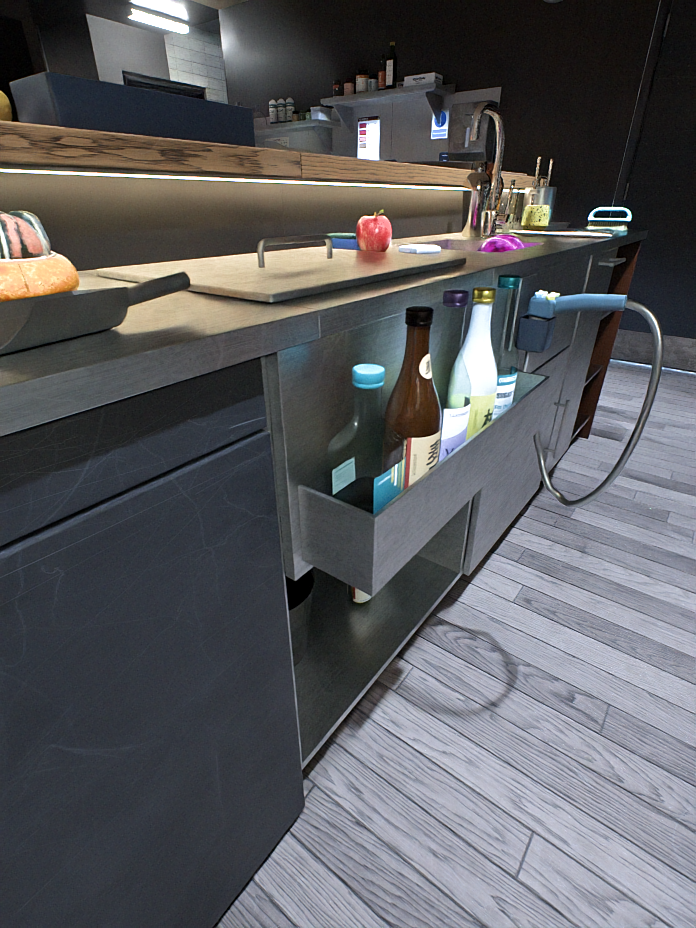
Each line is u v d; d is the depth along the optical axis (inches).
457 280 28.41
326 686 39.28
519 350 42.89
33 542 13.52
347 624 45.04
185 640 19.59
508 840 33.83
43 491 13.46
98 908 20.19
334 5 142.28
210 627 20.58
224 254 38.22
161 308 19.73
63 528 14.10
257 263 30.16
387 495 22.56
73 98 27.55
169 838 22.71
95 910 20.08
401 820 34.91
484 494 47.19
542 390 36.15
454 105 129.18
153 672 18.69
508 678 45.31
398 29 134.57
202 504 18.13
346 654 42.06
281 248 42.69
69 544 14.37
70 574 14.69
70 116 27.69
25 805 15.85
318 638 43.59
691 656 47.55
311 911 30.44
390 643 43.10
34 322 13.21
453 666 46.48
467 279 29.42
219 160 32.99
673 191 113.60
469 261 35.16
